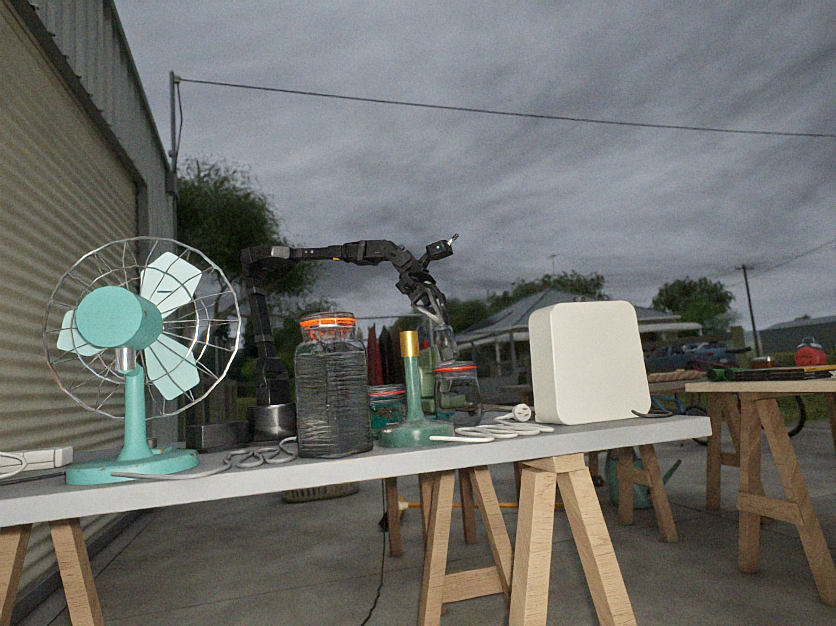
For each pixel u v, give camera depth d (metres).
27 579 2.378
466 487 2.869
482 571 1.534
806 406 8.061
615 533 2.805
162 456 0.880
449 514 1.475
